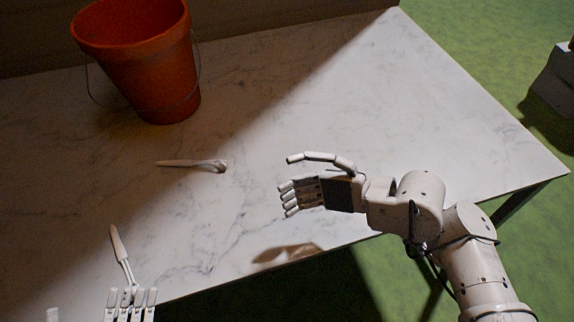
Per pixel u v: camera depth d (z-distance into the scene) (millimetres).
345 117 902
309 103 940
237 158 818
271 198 743
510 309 397
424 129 868
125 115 923
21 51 1025
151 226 704
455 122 882
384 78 1005
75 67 1069
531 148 821
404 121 888
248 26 1205
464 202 509
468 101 934
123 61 691
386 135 857
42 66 1080
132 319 519
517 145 828
